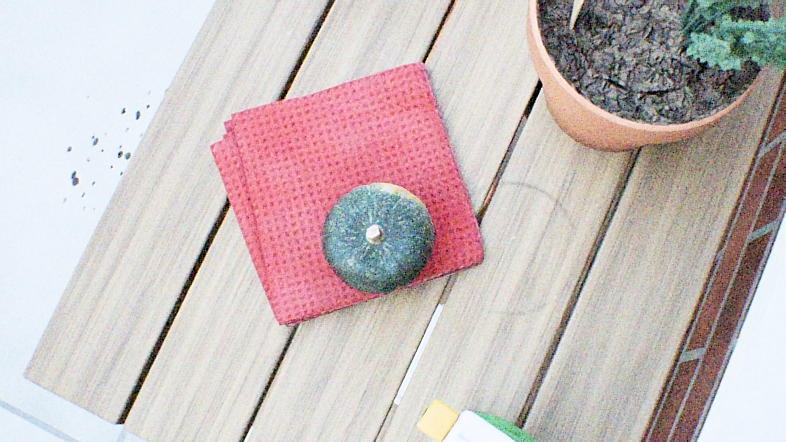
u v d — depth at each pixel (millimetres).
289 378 656
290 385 655
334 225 610
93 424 1420
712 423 548
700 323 891
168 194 683
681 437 783
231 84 698
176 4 1548
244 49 703
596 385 652
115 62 1531
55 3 1554
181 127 692
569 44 580
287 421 651
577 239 671
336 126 677
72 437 1418
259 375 657
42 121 1514
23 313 1454
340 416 651
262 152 675
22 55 1537
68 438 1418
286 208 668
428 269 659
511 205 677
